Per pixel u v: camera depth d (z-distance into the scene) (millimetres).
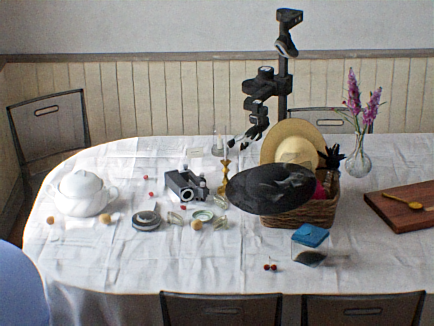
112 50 5025
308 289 3281
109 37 4987
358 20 4891
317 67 4987
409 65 4965
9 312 2964
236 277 3363
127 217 3779
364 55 4911
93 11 4915
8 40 5016
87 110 5166
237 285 3314
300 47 4979
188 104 5126
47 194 3849
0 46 5035
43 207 3872
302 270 3393
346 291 3265
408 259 3440
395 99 5068
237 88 5066
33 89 5111
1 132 4992
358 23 4899
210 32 4953
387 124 5147
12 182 5219
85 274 3408
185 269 3421
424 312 3290
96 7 4903
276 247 3540
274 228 3668
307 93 5067
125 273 3408
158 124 5196
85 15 4928
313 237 3381
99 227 3713
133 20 4933
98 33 4978
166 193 3955
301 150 3729
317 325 3352
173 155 4284
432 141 4340
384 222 3687
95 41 5002
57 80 5078
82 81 5076
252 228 3669
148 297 3303
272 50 4989
